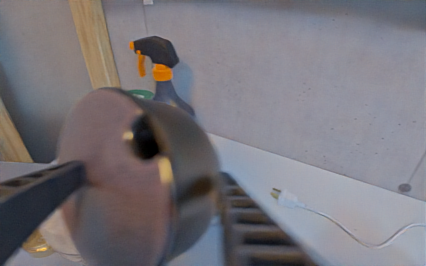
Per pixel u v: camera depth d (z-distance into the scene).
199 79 0.582
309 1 0.386
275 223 0.072
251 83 0.519
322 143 0.510
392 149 0.441
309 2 0.387
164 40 0.423
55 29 0.604
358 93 0.423
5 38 0.507
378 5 0.340
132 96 0.108
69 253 0.192
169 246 0.096
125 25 0.607
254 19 0.446
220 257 0.277
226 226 0.072
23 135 0.608
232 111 0.583
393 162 0.452
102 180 0.111
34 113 0.619
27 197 0.080
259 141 0.590
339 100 0.446
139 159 0.100
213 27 0.495
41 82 0.613
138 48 0.435
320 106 0.471
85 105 0.125
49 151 0.687
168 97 0.472
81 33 0.648
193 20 0.508
